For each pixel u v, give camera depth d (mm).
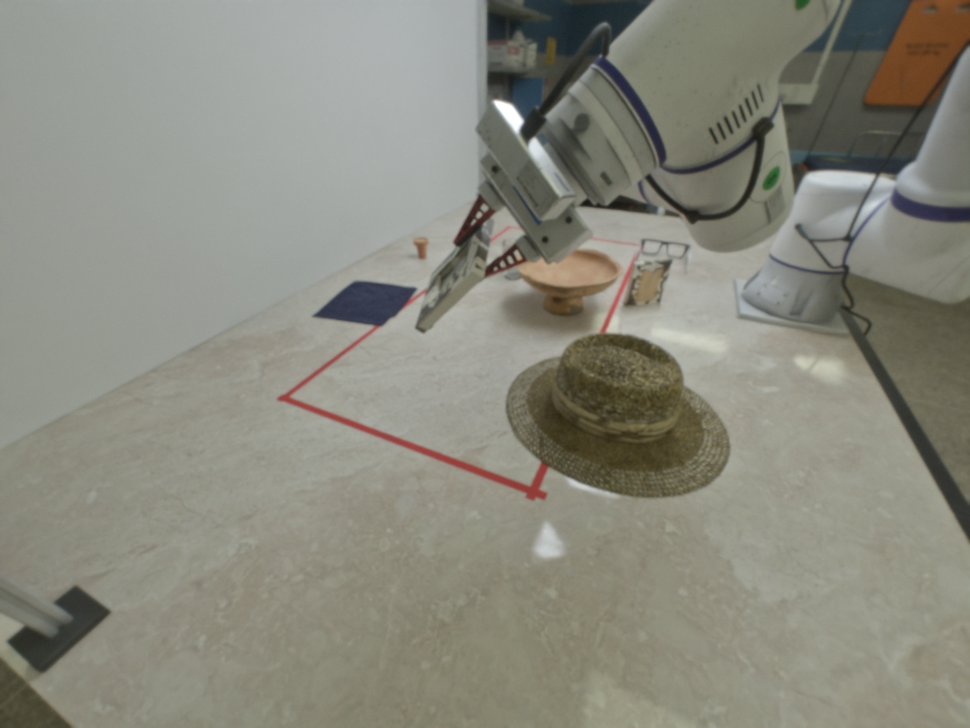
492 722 344
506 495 531
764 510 513
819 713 349
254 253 890
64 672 373
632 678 370
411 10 1146
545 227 350
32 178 555
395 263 1192
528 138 281
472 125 1629
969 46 521
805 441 611
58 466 570
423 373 750
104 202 632
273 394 700
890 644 392
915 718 347
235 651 387
